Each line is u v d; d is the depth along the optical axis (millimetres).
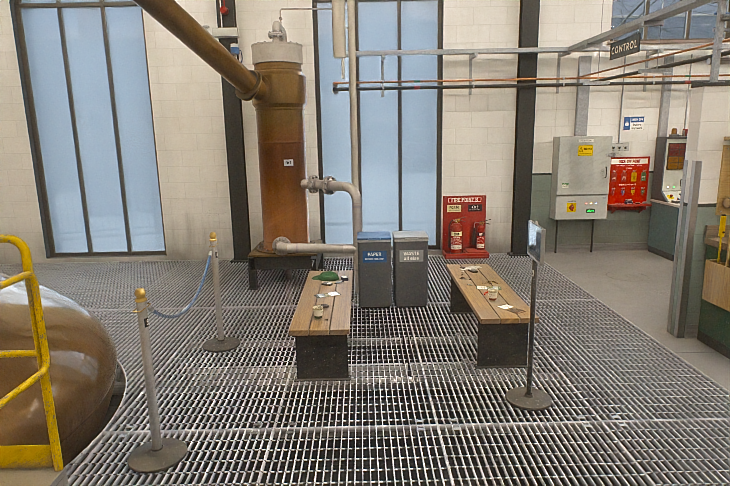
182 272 7128
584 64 7156
